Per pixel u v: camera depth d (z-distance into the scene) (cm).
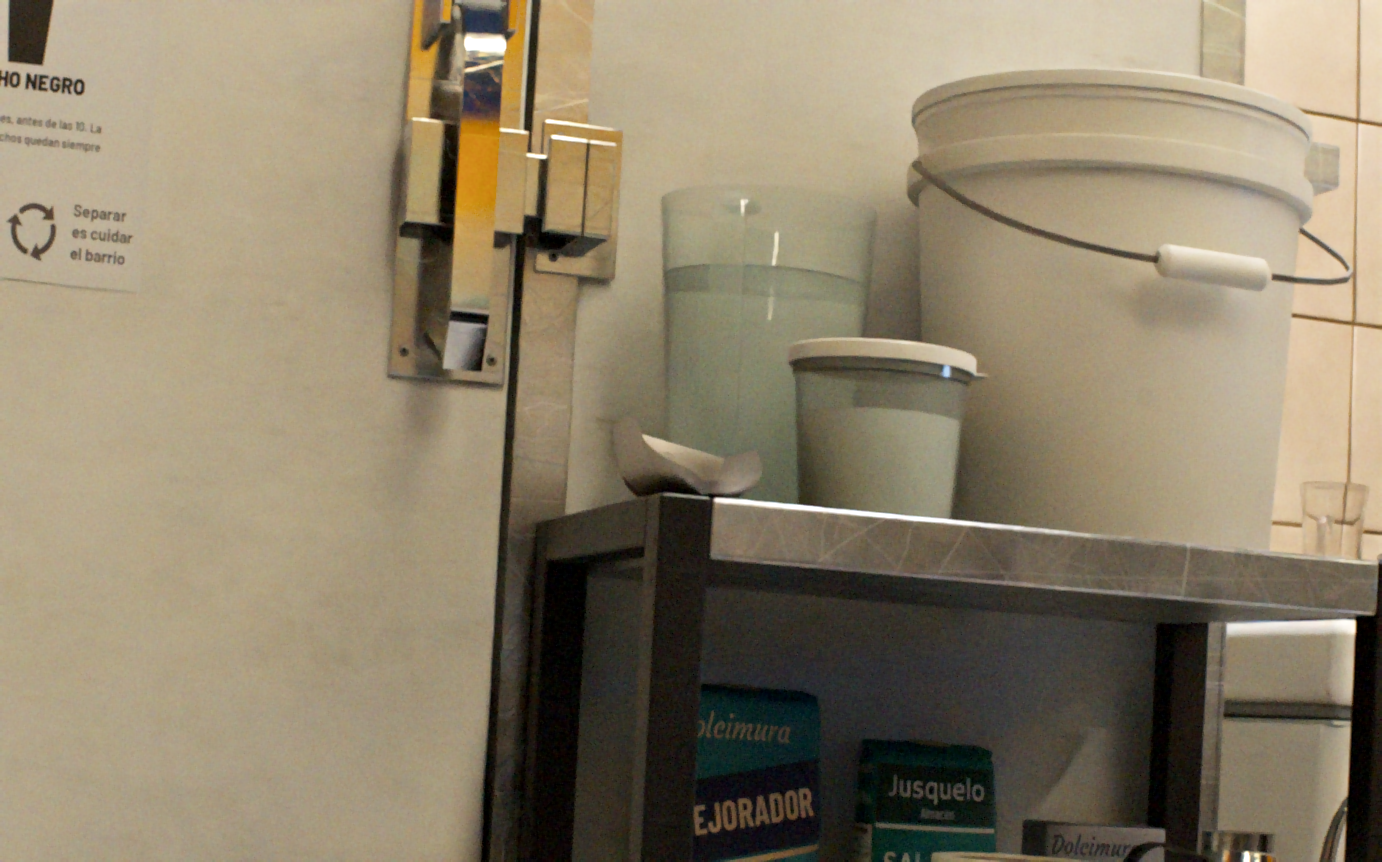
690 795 143.6
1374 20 285.2
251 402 170.0
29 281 166.3
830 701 180.4
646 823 142.8
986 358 162.8
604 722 175.8
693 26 180.4
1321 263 281.4
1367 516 281.3
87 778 165.5
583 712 175.4
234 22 171.0
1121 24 189.7
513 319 178.1
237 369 169.8
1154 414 158.9
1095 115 159.5
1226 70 191.6
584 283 177.2
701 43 180.5
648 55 179.4
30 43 167.0
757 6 181.8
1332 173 198.6
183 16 170.1
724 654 178.4
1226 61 191.7
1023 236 161.2
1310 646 203.4
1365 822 155.8
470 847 172.3
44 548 165.6
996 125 162.7
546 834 170.5
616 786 175.8
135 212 168.4
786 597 179.9
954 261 165.5
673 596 143.9
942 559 148.5
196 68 170.1
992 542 149.4
